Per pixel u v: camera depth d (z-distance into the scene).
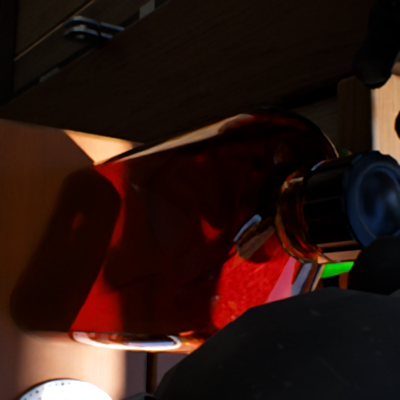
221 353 0.059
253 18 0.592
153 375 0.411
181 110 0.665
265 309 0.063
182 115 0.663
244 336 0.060
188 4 0.676
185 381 0.059
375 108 0.465
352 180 0.212
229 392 0.054
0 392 0.362
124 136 0.749
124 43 0.772
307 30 0.536
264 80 0.571
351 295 0.061
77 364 0.386
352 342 0.053
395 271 0.161
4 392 0.363
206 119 0.631
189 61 0.664
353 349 0.053
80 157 0.402
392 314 0.058
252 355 0.056
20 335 0.371
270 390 0.052
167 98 0.688
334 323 0.057
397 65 0.470
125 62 0.765
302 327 0.056
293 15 0.551
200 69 0.647
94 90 0.819
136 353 0.406
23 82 1.263
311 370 0.052
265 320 0.060
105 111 0.791
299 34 0.543
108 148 0.412
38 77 1.123
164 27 0.707
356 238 0.211
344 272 0.469
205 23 0.649
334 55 0.510
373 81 0.398
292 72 0.545
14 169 0.380
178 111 0.669
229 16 0.620
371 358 0.052
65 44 1.131
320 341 0.054
